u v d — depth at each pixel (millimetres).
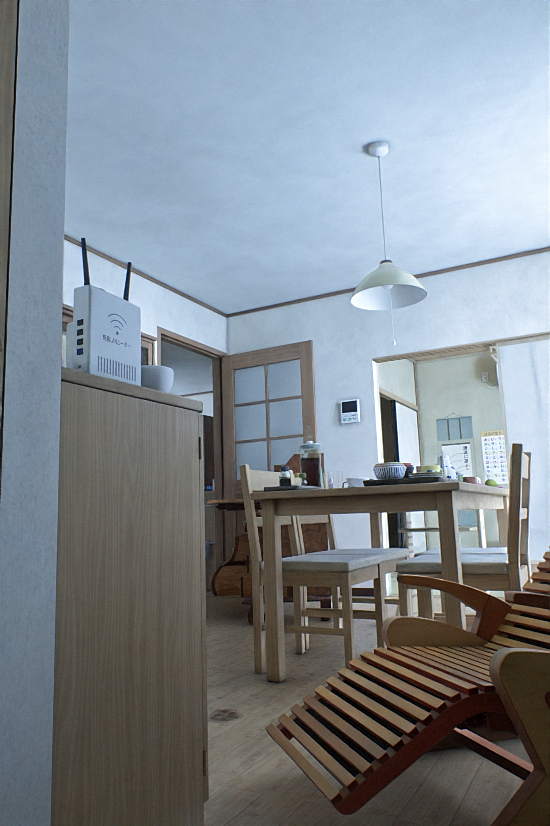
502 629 1815
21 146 1009
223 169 3525
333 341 5469
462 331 4950
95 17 2436
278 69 2752
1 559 895
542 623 1703
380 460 5182
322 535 4017
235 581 4097
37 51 1062
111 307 1267
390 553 3086
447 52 2684
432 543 7748
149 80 2794
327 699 1558
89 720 1034
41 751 919
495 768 1598
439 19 2502
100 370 1218
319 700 1608
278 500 2617
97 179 3585
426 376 8058
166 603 1239
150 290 5035
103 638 1081
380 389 6747
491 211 4127
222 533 5650
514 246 4690
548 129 3254
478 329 4893
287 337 5692
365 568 2733
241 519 5551
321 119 3109
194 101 2944
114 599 1114
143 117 3048
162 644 1215
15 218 983
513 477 2277
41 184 1038
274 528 2589
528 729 1272
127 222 4111
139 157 3382
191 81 2809
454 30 2562
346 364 5383
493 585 2265
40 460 975
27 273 992
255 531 2748
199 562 1350
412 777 1560
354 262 4888
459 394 7830
